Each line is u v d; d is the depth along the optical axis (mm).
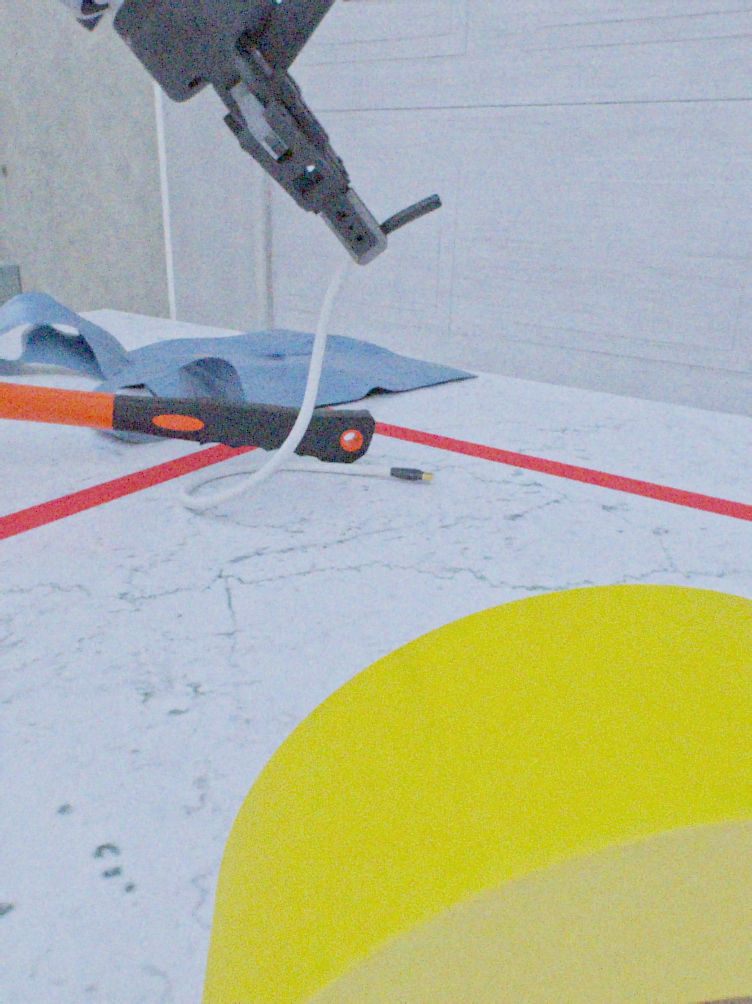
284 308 2017
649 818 81
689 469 574
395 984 84
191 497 478
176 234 1786
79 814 256
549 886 81
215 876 235
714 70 1345
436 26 1592
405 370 808
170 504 494
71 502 493
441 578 411
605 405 731
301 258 1942
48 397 509
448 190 1677
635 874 81
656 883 81
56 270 2070
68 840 246
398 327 1841
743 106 1337
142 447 593
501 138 1584
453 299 1741
